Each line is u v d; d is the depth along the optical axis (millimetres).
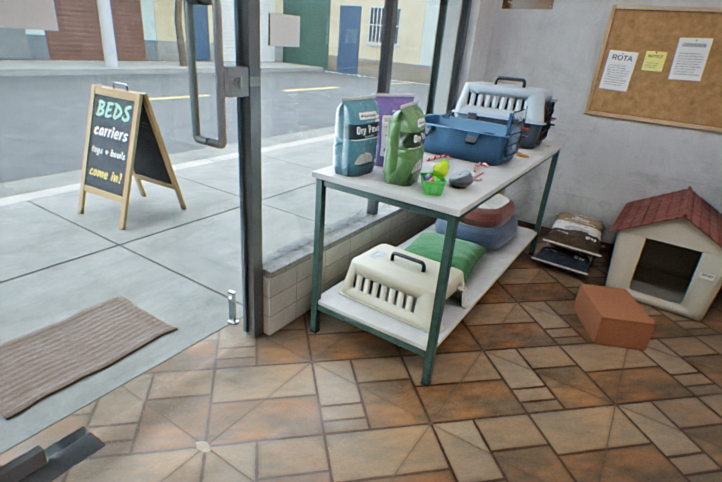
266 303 1871
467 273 2119
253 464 1349
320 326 2014
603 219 2983
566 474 1402
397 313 1830
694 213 2292
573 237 2622
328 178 1658
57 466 1292
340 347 1889
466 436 1508
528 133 2344
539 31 2864
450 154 2061
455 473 1375
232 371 1707
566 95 2887
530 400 1688
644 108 2675
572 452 1481
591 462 1451
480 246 2378
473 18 2769
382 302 1863
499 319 2179
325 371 1747
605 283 2615
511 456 1448
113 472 1291
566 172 3021
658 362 1963
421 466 1388
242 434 1446
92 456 1332
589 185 2969
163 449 1373
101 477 1274
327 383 1688
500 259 2416
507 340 2026
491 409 1630
